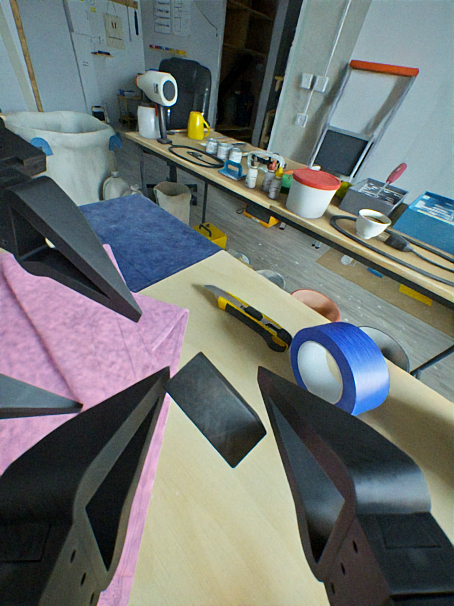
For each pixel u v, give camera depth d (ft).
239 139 16.489
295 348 1.107
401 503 0.180
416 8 4.360
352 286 6.032
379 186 2.858
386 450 0.206
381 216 2.184
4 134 0.385
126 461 0.292
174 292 1.456
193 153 3.256
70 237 0.341
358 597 0.174
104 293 0.396
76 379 0.947
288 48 9.193
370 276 6.455
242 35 11.584
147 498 0.759
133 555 0.670
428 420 1.096
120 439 0.237
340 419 0.254
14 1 4.375
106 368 1.018
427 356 4.708
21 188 0.312
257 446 0.922
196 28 10.849
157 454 0.846
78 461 0.188
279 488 0.838
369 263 2.145
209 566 0.685
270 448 0.923
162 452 0.865
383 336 3.951
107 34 11.956
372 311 5.447
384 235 2.146
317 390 1.043
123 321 1.204
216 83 11.418
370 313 5.388
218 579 0.670
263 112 10.488
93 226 1.832
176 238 1.875
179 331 1.240
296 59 5.957
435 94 4.666
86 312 1.212
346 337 0.884
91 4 11.077
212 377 0.359
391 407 1.116
